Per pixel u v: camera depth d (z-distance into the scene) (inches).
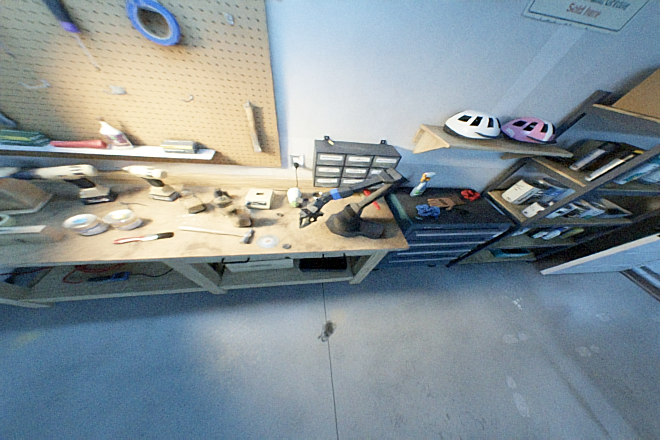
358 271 55.80
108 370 43.35
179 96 30.30
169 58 26.42
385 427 42.41
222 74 28.58
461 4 25.85
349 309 60.06
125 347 46.61
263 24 24.71
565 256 90.89
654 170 42.91
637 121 33.61
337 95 33.59
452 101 36.80
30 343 44.96
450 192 55.93
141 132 34.24
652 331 67.99
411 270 73.79
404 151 45.54
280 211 42.66
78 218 31.52
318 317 57.19
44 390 39.99
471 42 29.45
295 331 53.75
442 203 49.86
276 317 55.73
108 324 49.48
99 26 23.28
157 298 55.36
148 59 26.26
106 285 49.43
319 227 40.62
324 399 44.43
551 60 32.79
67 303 51.67
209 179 44.16
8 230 27.93
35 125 31.41
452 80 33.67
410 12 25.94
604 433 46.38
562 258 89.61
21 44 23.79
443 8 25.98
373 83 32.65
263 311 56.46
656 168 40.85
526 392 50.33
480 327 61.21
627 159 36.62
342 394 45.45
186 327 51.16
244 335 51.52
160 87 29.05
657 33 31.24
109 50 25.11
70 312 50.30
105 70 26.71
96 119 30.13
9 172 31.37
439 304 65.12
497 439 43.29
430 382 49.27
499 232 49.26
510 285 74.61
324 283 65.32
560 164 47.34
